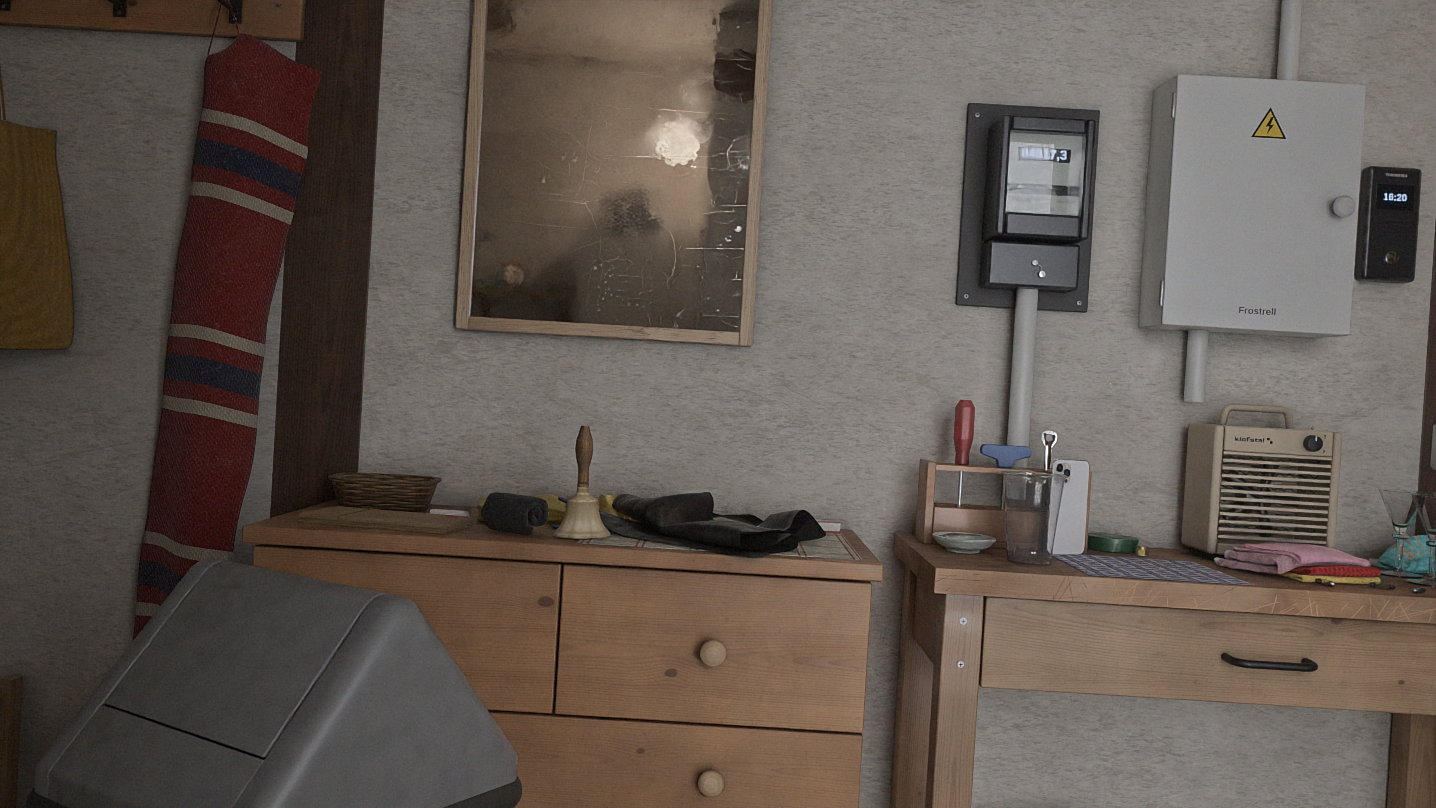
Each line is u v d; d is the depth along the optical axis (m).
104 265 2.041
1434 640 1.647
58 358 2.043
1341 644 1.648
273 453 2.041
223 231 1.953
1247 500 1.876
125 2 2.012
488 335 2.034
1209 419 2.022
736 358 2.030
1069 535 1.840
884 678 2.033
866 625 1.644
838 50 2.023
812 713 1.646
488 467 2.037
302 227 2.035
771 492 2.032
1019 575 1.627
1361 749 2.025
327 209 2.034
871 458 2.029
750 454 2.032
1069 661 1.653
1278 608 1.624
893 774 2.009
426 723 1.212
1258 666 1.605
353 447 2.038
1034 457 2.026
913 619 1.970
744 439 2.031
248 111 1.971
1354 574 1.711
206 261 1.955
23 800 2.052
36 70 2.038
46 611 2.048
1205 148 1.907
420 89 2.031
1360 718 2.025
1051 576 1.627
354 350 2.036
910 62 2.021
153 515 2.004
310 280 2.035
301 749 1.096
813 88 2.024
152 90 2.036
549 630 1.649
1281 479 1.875
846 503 2.031
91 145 2.039
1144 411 2.023
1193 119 1.907
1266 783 2.028
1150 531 2.025
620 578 1.647
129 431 2.043
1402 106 2.013
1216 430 1.875
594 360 2.033
